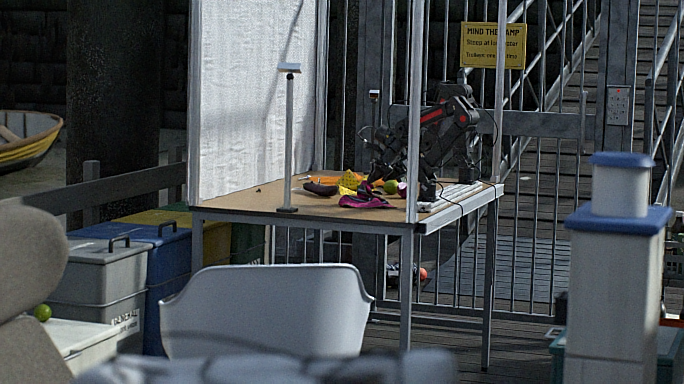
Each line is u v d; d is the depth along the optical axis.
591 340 2.925
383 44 6.797
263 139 5.590
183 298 3.900
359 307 4.045
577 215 2.942
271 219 4.853
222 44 5.143
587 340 2.927
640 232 2.850
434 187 5.005
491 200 5.654
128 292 4.687
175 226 5.057
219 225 5.352
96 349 4.265
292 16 5.819
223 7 5.127
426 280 8.046
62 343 4.128
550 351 3.992
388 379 1.654
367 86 6.799
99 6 5.913
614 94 6.383
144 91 6.026
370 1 6.745
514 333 6.755
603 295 2.905
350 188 5.423
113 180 5.386
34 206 4.842
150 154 6.109
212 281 3.830
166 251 4.940
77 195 5.125
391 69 6.783
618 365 2.912
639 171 2.921
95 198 5.258
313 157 6.168
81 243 4.766
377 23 6.746
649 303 2.910
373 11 6.746
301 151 6.024
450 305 6.840
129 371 1.791
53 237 3.261
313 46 6.076
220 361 1.751
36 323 3.260
